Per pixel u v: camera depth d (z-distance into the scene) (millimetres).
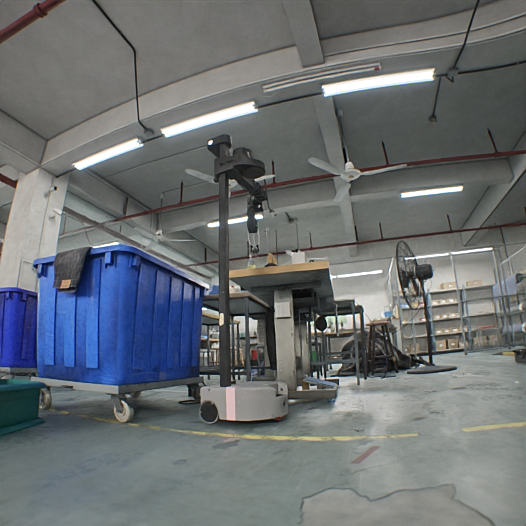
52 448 791
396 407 1414
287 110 4207
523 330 5426
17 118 3735
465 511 414
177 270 1806
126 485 594
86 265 1445
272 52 3200
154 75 3441
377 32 2833
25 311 2230
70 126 4111
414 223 8209
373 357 3564
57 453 753
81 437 954
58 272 1402
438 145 4852
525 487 463
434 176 5416
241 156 1550
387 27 2812
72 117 3937
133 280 1452
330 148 4420
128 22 2675
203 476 681
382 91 3776
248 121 4418
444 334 8015
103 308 1369
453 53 2568
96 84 3435
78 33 2702
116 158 5054
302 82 3031
